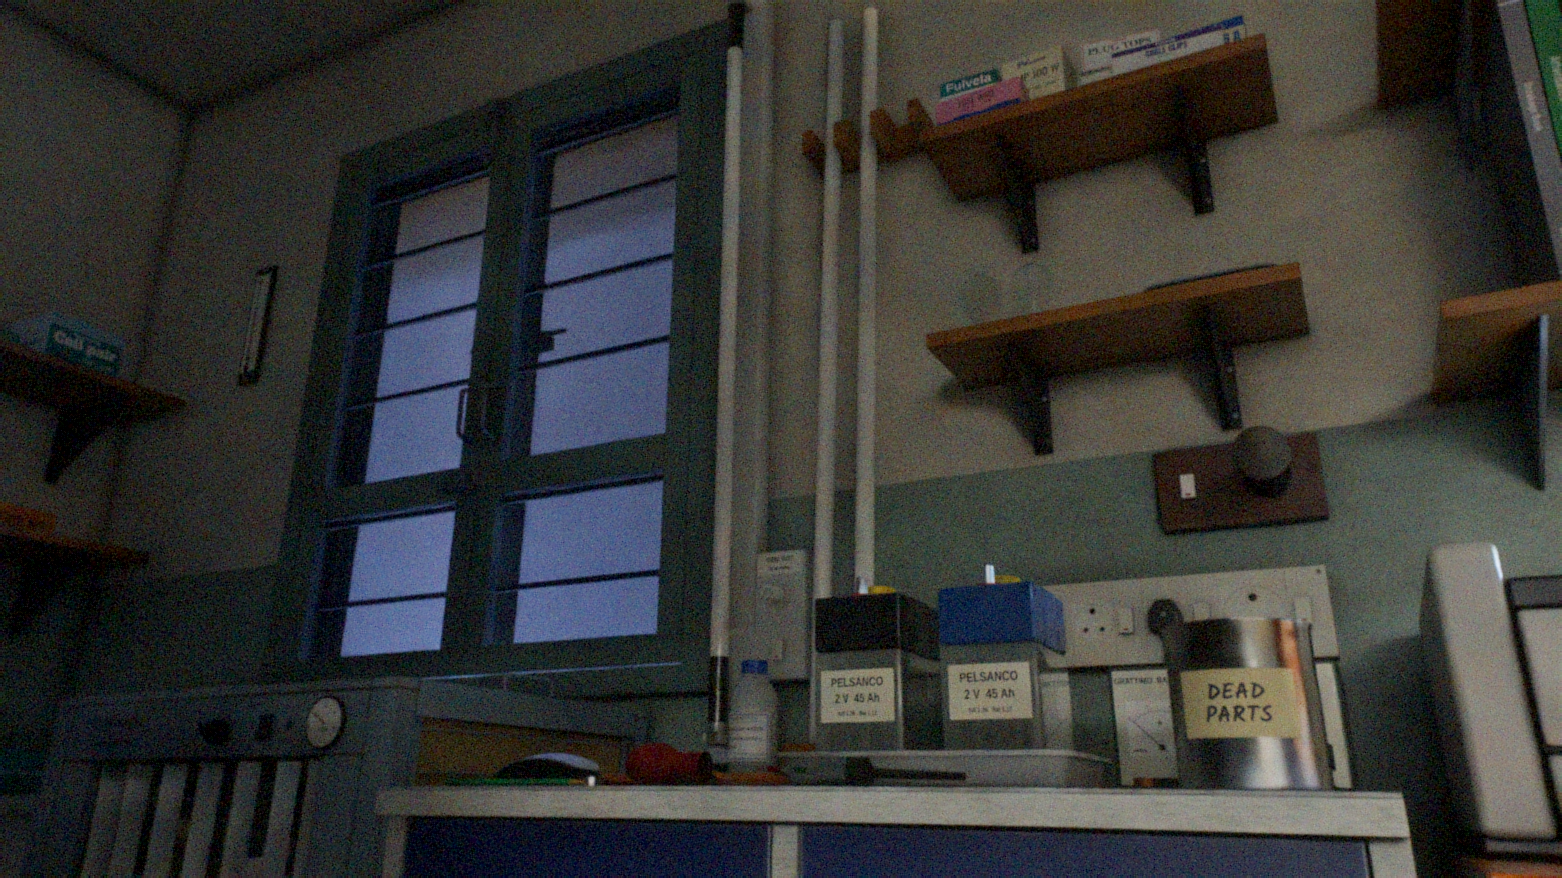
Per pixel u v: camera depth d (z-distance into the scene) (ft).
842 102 5.731
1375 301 4.332
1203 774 2.403
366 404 6.902
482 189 6.971
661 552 5.475
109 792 4.515
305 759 5.677
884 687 3.155
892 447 5.144
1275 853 2.282
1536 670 2.588
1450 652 2.713
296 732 4.047
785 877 2.758
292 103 8.395
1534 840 2.539
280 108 8.453
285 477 7.170
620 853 3.003
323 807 3.878
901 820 2.602
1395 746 3.882
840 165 5.573
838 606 3.298
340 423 6.967
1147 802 2.364
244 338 7.821
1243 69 4.387
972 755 2.879
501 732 4.350
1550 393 3.971
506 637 5.829
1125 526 4.533
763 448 5.406
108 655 7.495
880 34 5.890
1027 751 2.814
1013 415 4.905
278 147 8.314
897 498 5.056
